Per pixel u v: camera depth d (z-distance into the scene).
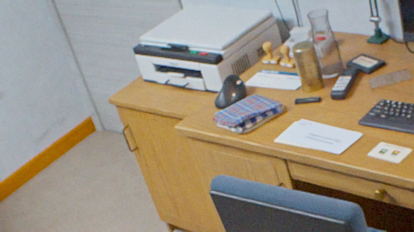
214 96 2.687
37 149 4.168
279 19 3.040
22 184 4.131
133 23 3.632
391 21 2.711
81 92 4.258
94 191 3.899
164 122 2.962
